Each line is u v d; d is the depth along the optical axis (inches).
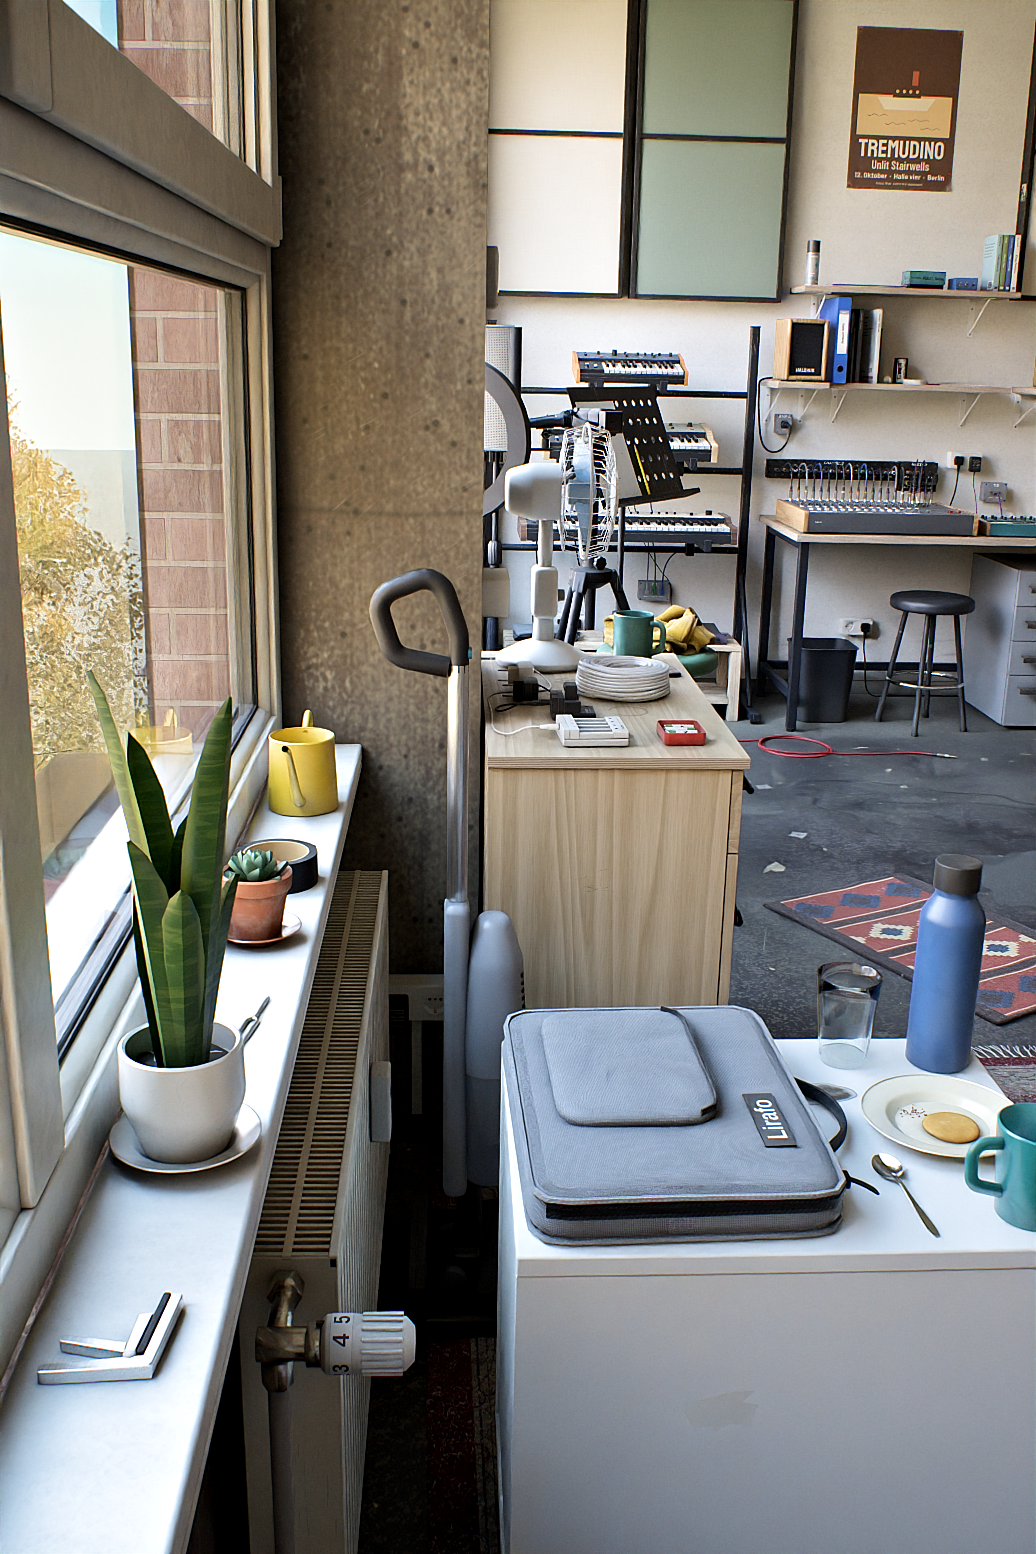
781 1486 53.57
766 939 139.54
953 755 206.53
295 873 67.33
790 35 211.55
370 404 87.77
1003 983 130.16
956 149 219.66
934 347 227.98
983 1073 63.75
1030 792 189.40
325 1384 51.77
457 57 82.47
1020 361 229.19
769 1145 53.19
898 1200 53.91
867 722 224.35
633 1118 54.55
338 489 89.12
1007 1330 52.04
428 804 95.16
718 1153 52.92
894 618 240.17
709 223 218.48
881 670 239.28
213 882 42.11
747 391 224.74
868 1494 53.88
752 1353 51.78
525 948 90.72
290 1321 48.18
